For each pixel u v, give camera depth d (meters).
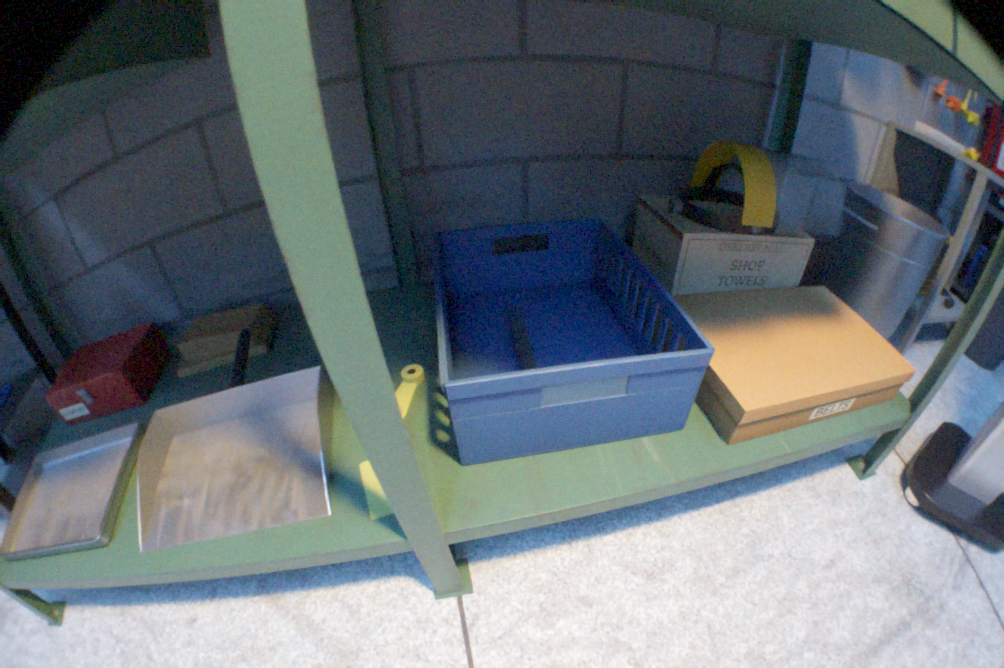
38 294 0.533
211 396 0.538
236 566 0.427
